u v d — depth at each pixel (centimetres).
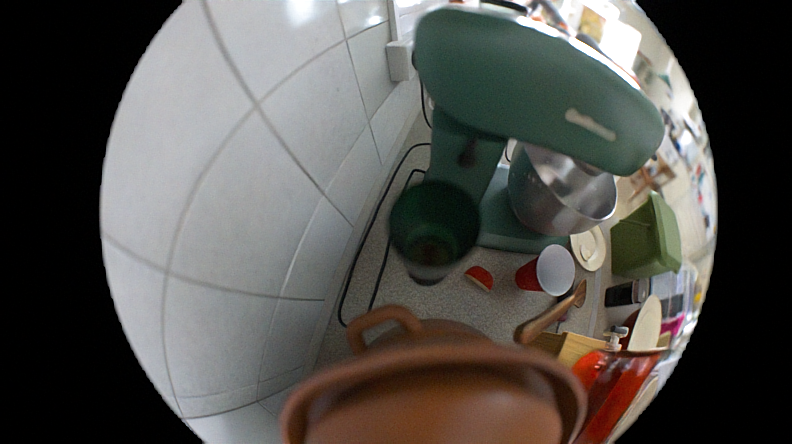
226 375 8.1
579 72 7.2
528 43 7.5
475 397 5.7
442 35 9.4
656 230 14.0
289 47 10.6
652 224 15.9
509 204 34.8
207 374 5.6
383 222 39.1
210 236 9.4
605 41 120.1
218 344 8.6
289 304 20.7
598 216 21.0
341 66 18.5
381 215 39.8
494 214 34.2
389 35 24.8
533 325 16.4
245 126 10.5
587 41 39.1
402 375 8.9
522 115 13.0
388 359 7.4
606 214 18.3
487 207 34.9
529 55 8.2
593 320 24.2
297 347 22.7
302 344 24.1
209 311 8.6
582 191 27.3
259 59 8.6
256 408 9.5
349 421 5.1
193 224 7.6
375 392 7.0
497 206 34.8
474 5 127.9
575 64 6.9
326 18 12.0
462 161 20.6
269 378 15.1
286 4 6.9
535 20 61.2
